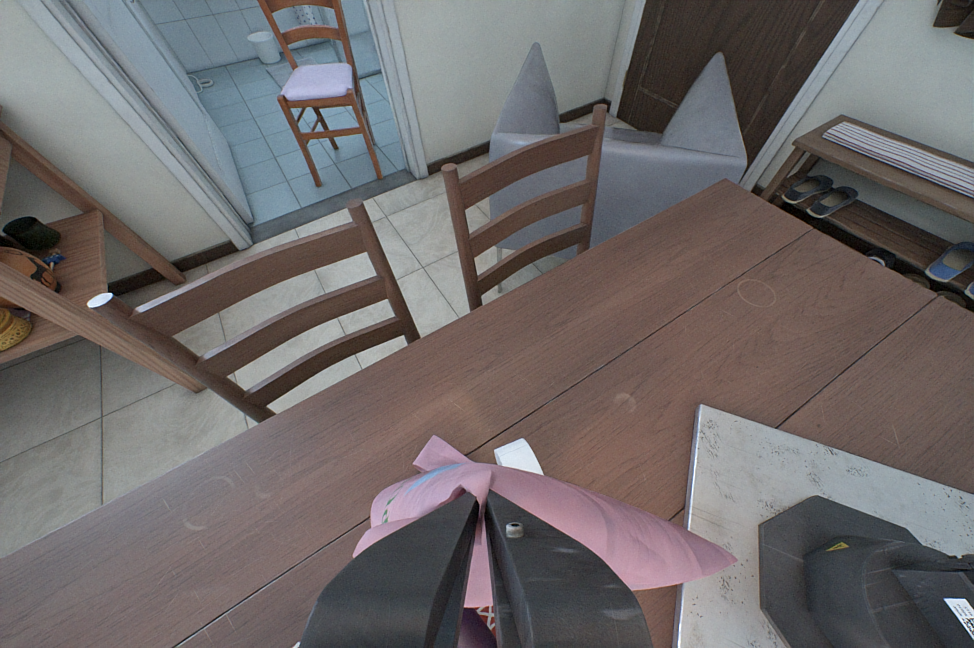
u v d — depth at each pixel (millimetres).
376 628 56
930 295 626
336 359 787
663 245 714
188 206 1576
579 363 576
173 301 527
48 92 1175
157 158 1413
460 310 1570
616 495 468
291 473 497
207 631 408
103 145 1316
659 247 711
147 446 1286
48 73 1150
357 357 1458
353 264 1743
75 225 1312
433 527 90
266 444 520
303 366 741
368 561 71
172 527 466
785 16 1503
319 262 619
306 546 448
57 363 1489
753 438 485
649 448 500
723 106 1058
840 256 682
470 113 1984
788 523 422
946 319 599
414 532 86
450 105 1890
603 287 660
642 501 463
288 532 457
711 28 1731
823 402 528
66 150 1281
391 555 74
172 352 564
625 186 1019
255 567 438
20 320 1044
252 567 438
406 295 1626
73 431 1327
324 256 614
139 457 1265
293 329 679
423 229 1863
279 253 573
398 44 1560
